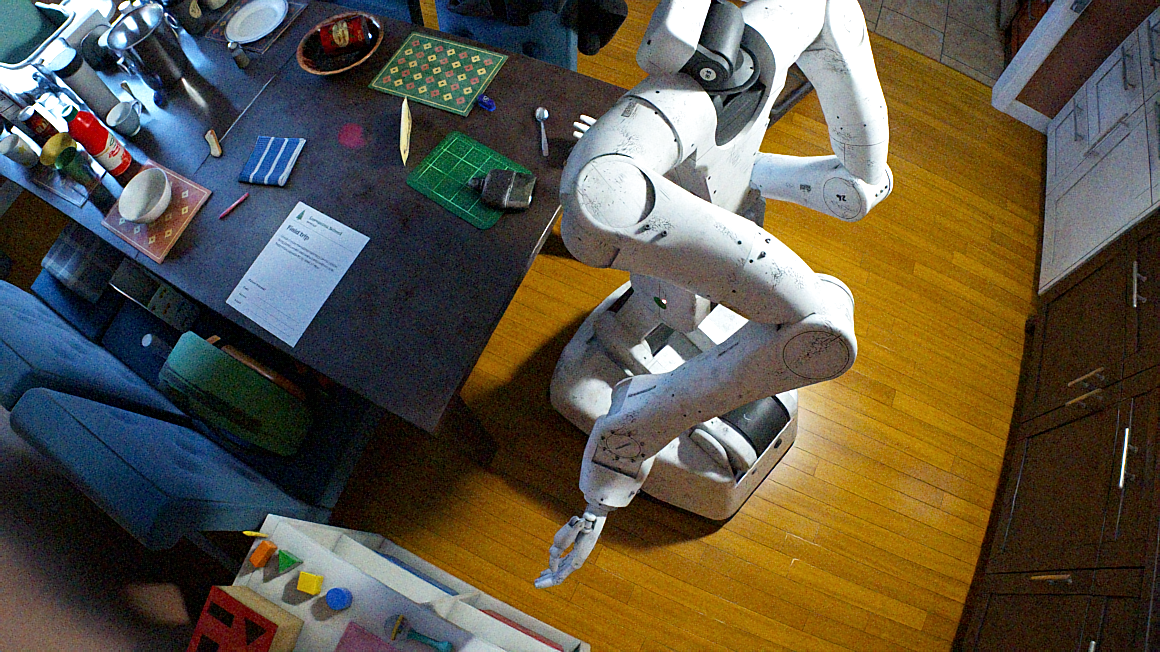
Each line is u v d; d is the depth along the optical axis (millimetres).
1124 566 1033
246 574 1055
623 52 2455
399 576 1378
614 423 806
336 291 1224
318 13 1552
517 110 1395
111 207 1319
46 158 1350
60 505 1192
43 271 1570
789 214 2161
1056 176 2035
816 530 1756
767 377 680
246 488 1129
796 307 613
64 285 1539
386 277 1235
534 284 2055
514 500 1795
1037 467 1542
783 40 708
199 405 1055
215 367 1079
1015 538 1499
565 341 1981
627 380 863
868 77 789
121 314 1509
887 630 1635
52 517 1105
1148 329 1243
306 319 1200
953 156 2281
